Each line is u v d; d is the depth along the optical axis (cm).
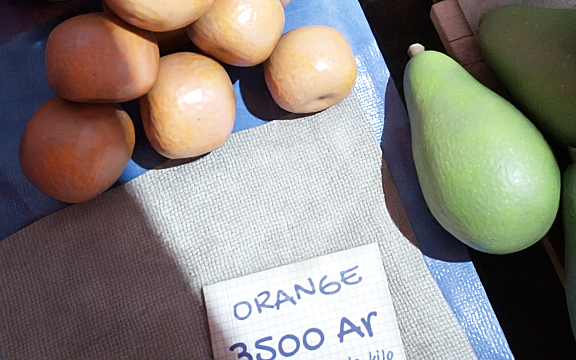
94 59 57.2
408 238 63.7
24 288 62.9
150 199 64.9
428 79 63.9
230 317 61.6
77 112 60.3
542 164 58.5
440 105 61.6
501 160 57.7
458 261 63.5
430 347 61.2
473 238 58.6
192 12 57.1
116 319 62.0
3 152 66.5
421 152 61.1
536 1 70.5
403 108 67.4
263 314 61.7
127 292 62.7
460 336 61.4
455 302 62.5
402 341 61.4
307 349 60.9
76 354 61.3
